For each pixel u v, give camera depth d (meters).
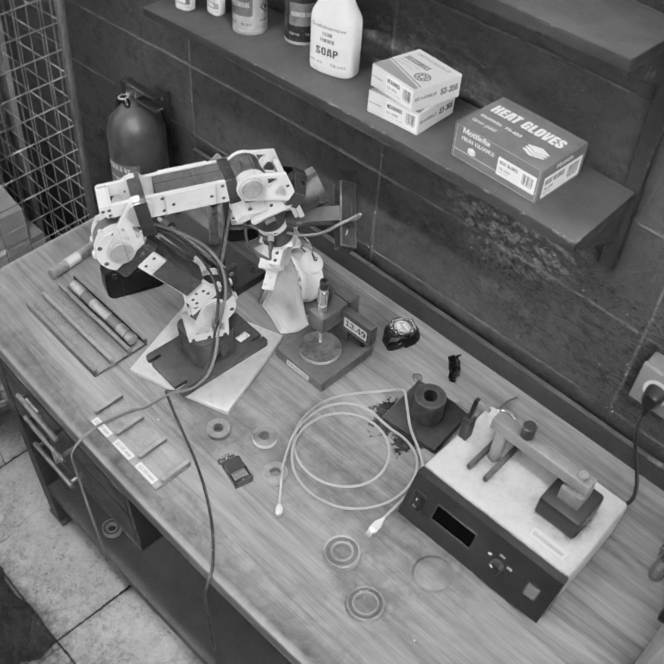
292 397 1.551
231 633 1.926
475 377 1.602
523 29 1.190
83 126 2.471
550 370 1.527
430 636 1.227
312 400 1.548
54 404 1.514
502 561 1.255
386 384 1.582
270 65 1.388
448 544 1.318
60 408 1.508
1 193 2.522
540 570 1.212
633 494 1.387
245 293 1.741
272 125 1.774
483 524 1.266
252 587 1.277
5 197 2.508
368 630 1.232
